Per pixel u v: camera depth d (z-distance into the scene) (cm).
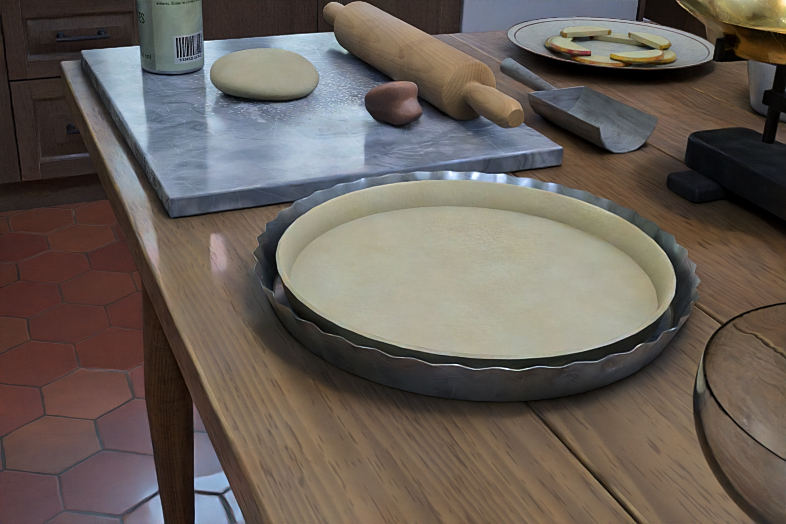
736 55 73.4
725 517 46.3
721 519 46.2
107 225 252.9
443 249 69.2
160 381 120.5
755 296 66.4
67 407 181.9
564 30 123.7
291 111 92.0
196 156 80.8
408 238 70.6
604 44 123.8
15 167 248.3
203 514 157.6
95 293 220.8
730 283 67.9
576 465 49.5
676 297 64.4
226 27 254.6
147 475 165.6
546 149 85.5
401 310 61.3
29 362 194.9
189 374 58.6
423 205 75.6
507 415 53.1
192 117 89.5
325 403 53.5
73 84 103.4
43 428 176.0
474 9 280.2
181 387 121.9
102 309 214.6
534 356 53.5
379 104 87.7
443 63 90.2
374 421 52.2
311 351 57.9
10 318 209.7
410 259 67.7
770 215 78.8
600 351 55.1
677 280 65.3
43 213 258.1
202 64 103.1
